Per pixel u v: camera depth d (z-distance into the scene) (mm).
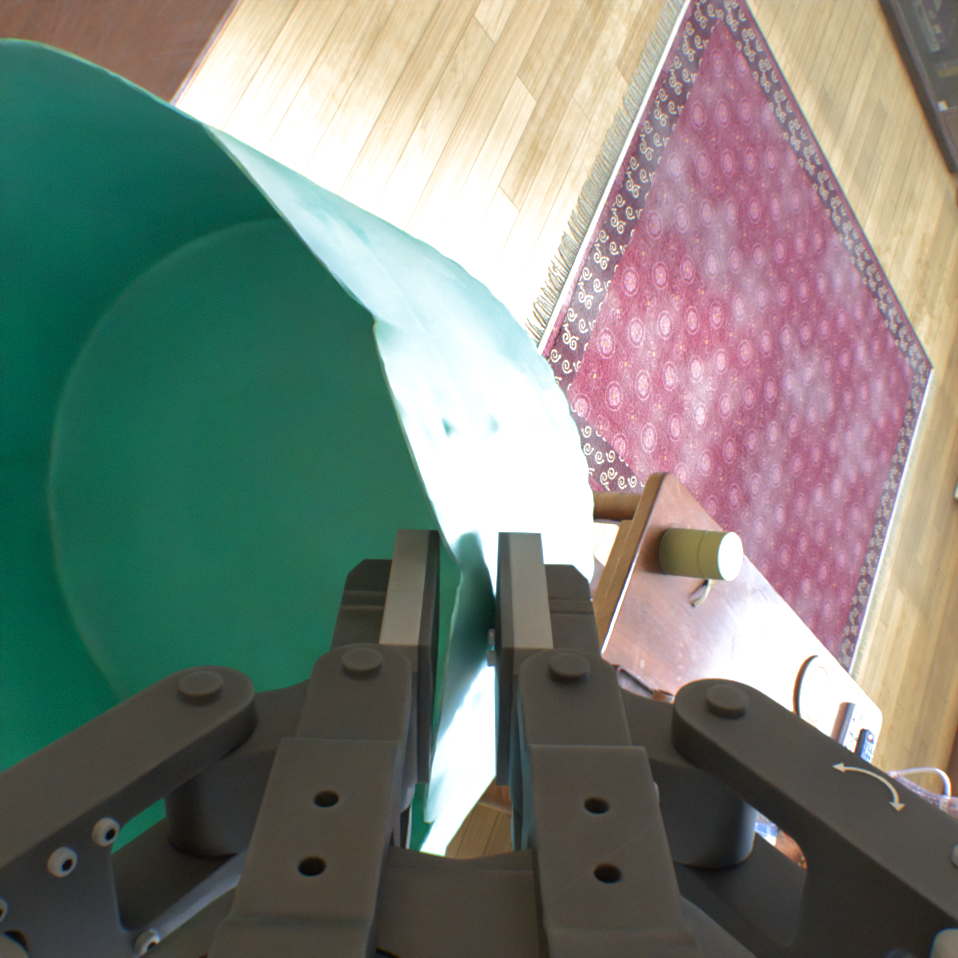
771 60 2929
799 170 3071
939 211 3865
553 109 2278
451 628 159
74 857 109
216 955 86
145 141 225
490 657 172
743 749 123
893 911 107
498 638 159
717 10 2716
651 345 2571
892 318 3589
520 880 105
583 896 96
